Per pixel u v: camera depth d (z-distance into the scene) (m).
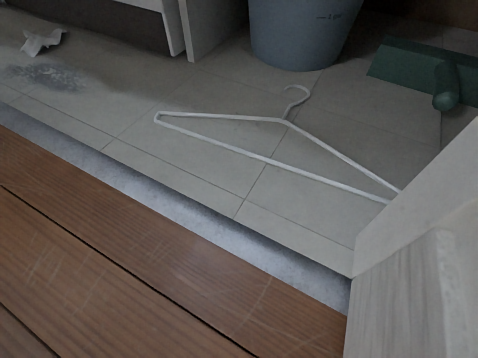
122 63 0.508
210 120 0.402
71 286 0.244
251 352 0.216
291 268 0.256
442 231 0.135
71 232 0.291
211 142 0.365
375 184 0.328
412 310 0.133
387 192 0.321
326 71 0.506
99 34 0.589
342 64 0.525
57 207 0.298
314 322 0.229
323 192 0.319
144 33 0.490
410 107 0.436
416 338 0.123
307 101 0.440
